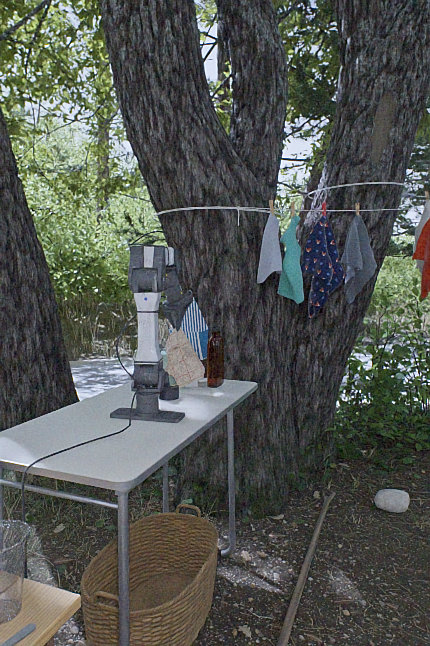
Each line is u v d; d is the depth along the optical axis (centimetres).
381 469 253.3
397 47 235.1
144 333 120.7
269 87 219.8
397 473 248.1
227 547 179.2
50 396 235.7
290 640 133.0
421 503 214.4
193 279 207.6
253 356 205.3
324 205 211.4
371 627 137.8
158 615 114.9
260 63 219.5
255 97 220.7
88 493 215.0
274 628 137.5
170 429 113.6
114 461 93.3
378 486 232.4
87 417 123.3
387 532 189.8
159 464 94.4
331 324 241.6
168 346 151.0
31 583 78.9
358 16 239.8
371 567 166.6
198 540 158.9
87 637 123.1
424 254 245.6
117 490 84.0
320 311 242.9
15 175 239.3
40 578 157.9
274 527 193.5
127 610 92.5
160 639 116.7
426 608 145.8
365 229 221.3
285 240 201.0
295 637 134.1
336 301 241.2
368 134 239.7
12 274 229.0
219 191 199.8
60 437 107.5
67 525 182.3
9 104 423.4
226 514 202.5
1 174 230.9
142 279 118.8
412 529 192.1
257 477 204.7
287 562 169.5
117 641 115.7
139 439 106.3
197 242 202.3
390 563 168.4
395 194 248.7
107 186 554.2
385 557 172.7
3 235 227.0
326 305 240.6
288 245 201.6
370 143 241.5
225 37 228.7
